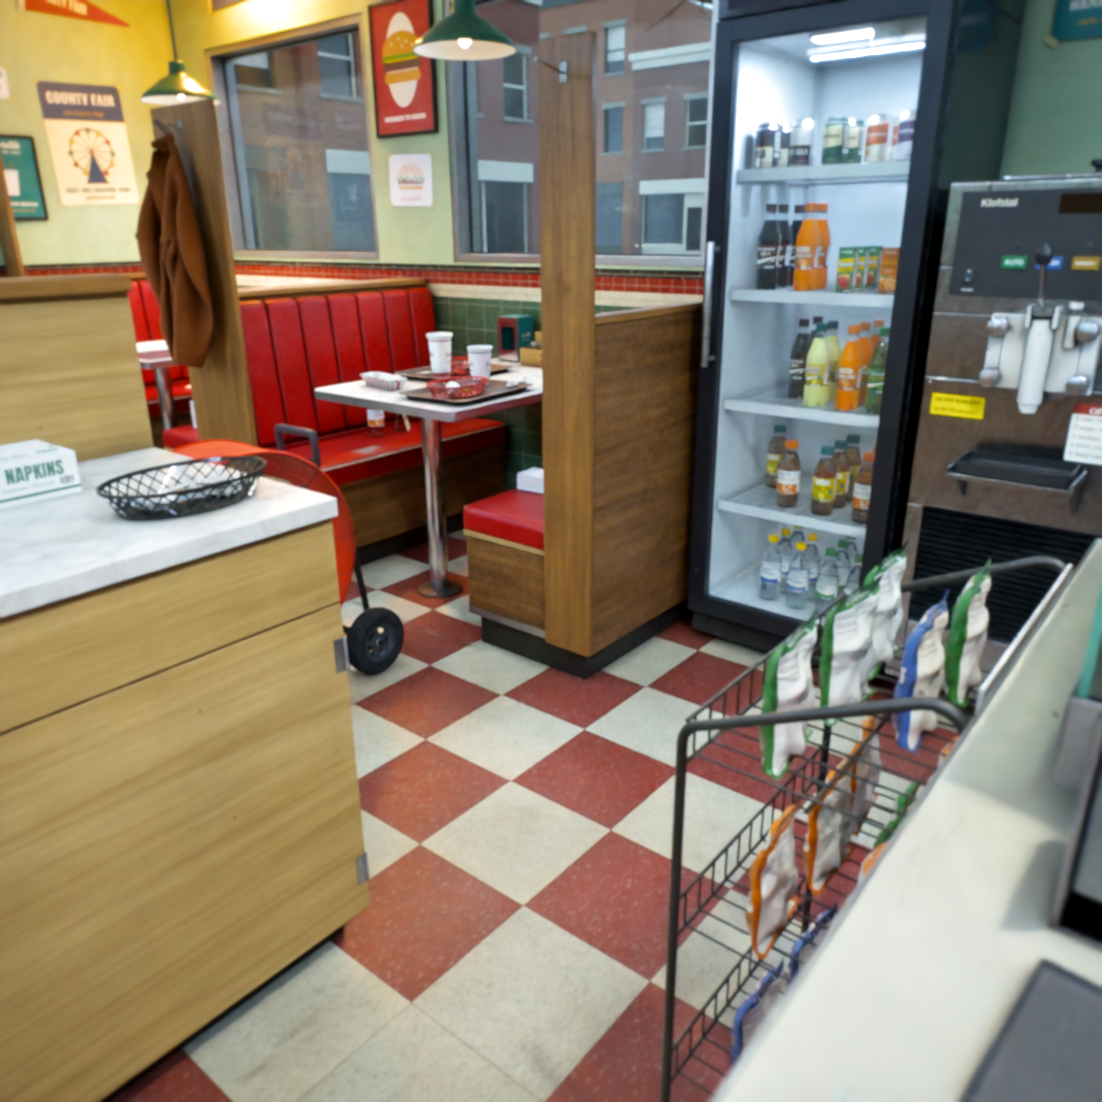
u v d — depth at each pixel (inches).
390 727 95.62
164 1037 53.05
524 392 119.28
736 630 111.35
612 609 104.06
